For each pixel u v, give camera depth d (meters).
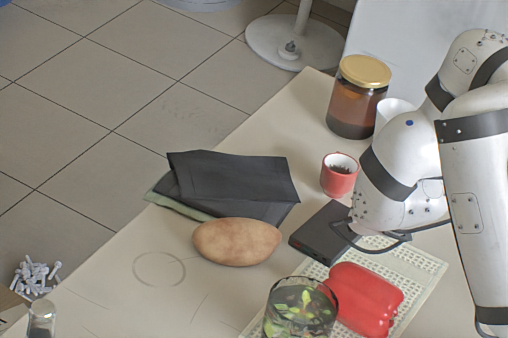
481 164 1.203
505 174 1.208
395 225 1.449
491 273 1.220
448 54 1.336
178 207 1.681
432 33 2.995
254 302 1.565
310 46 3.555
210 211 1.682
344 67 1.857
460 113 1.214
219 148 1.829
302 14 3.531
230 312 1.542
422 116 1.384
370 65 1.878
